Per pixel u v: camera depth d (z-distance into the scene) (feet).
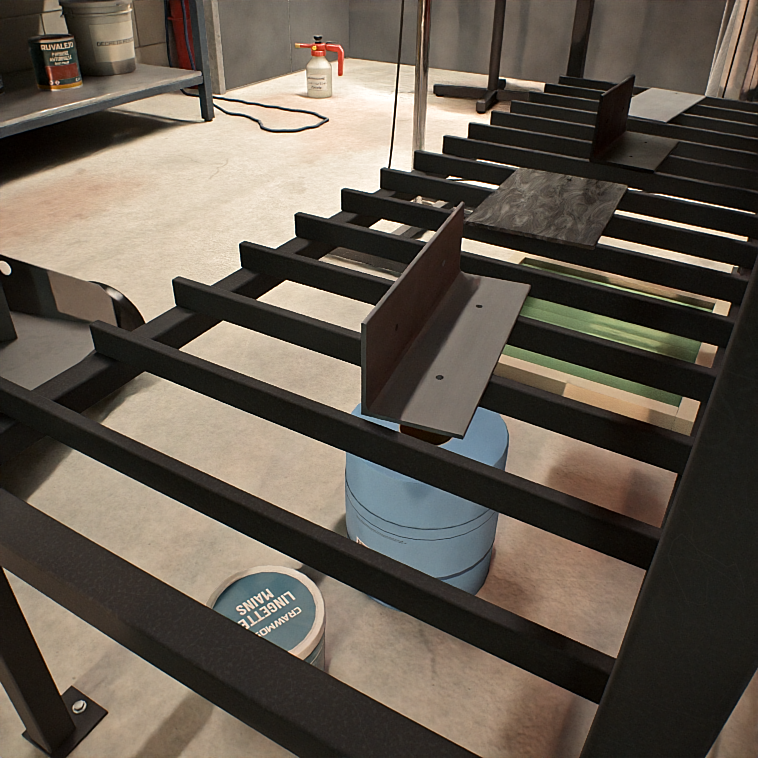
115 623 1.352
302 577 2.592
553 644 1.194
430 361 1.912
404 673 2.641
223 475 3.546
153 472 1.590
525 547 3.179
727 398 0.499
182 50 10.683
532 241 2.748
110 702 2.512
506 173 3.404
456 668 2.662
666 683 0.669
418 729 1.156
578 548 3.178
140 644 1.338
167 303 5.051
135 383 4.207
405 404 1.746
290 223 6.347
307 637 2.380
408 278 1.819
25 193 6.949
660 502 3.432
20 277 3.928
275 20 11.269
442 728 2.461
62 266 5.544
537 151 3.641
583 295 2.368
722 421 0.509
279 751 2.380
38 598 2.887
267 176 7.439
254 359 4.450
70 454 3.655
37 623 2.784
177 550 3.127
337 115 9.672
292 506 3.373
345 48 13.211
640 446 1.723
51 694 2.241
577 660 1.172
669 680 0.665
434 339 2.009
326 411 1.738
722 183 3.565
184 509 3.341
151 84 8.286
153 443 3.744
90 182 7.233
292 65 11.997
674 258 5.870
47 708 2.243
